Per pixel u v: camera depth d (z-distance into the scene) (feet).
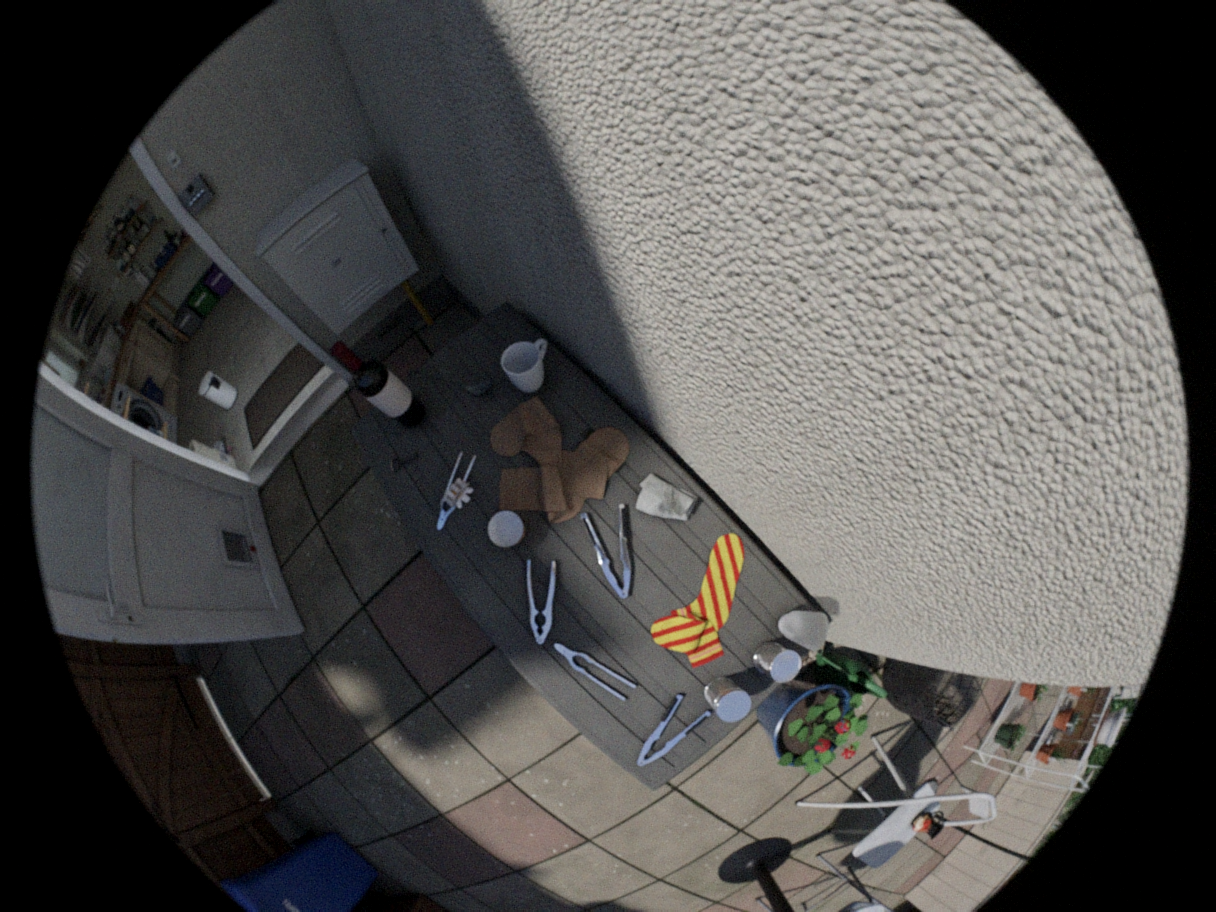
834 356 0.927
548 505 2.264
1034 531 0.507
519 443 2.449
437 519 2.319
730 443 1.867
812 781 3.099
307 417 4.530
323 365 4.829
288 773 2.765
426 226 3.352
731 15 0.261
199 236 1.236
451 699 3.532
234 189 1.256
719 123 0.591
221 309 5.726
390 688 3.519
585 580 2.221
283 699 3.258
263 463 4.313
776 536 2.173
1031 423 0.426
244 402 4.707
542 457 2.391
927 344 0.619
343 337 4.075
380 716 3.383
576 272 1.795
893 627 1.545
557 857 2.805
